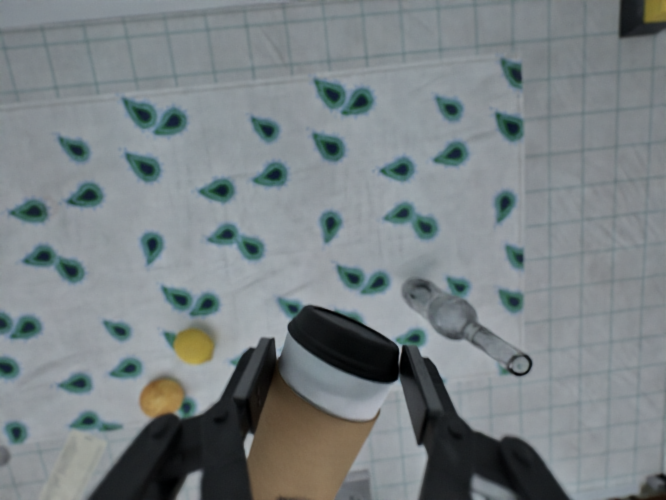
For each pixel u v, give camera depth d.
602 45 0.419
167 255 0.429
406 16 0.400
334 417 0.104
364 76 0.408
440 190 0.436
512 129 0.429
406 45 0.405
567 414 0.505
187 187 0.416
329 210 0.432
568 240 0.459
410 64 0.408
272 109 0.407
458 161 0.431
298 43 0.398
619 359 0.494
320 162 0.421
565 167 0.442
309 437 0.104
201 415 0.091
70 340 0.439
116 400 0.457
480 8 0.404
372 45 0.403
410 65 0.409
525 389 0.493
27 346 0.437
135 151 0.406
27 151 0.399
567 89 0.426
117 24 0.383
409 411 0.110
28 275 0.422
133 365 0.450
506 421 0.500
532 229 0.453
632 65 0.425
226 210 0.424
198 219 0.424
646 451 0.524
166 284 0.435
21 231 0.413
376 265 0.448
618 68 0.425
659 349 0.496
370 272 0.449
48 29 0.380
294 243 0.436
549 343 0.483
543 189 0.445
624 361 0.495
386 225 0.439
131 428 0.466
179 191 0.417
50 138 0.398
